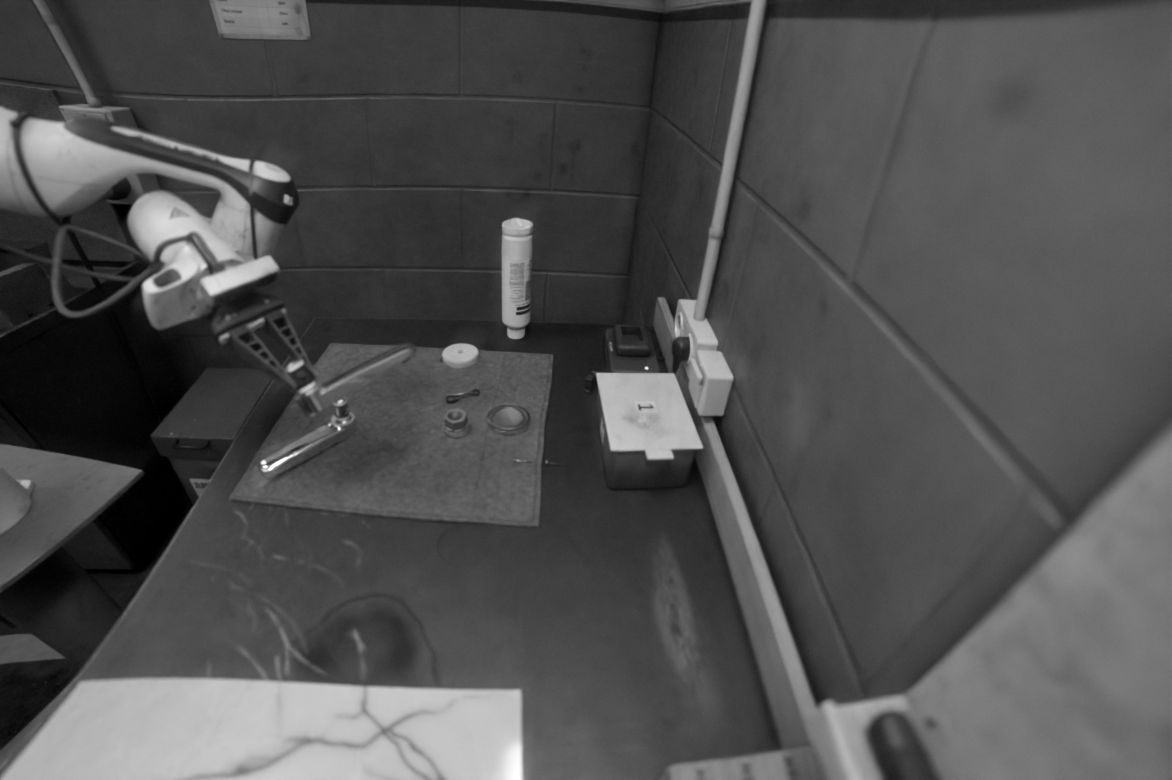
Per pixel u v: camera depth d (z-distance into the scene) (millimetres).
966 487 314
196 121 1218
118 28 1086
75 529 770
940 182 337
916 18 347
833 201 484
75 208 536
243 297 562
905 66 364
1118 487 202
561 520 711
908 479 374
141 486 1410
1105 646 204
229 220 623
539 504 724
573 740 479
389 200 1421
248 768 413
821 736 310
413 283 1579
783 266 597
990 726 258
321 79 1206
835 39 460
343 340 1010
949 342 334
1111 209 220
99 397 1253
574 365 1014
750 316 696
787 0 553
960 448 321
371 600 578
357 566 613
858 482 441
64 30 1081
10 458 872
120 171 535
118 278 615
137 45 1108
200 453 1368
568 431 860
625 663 553
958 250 323
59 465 871
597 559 665
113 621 962
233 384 1538
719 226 776
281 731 441
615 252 1588
